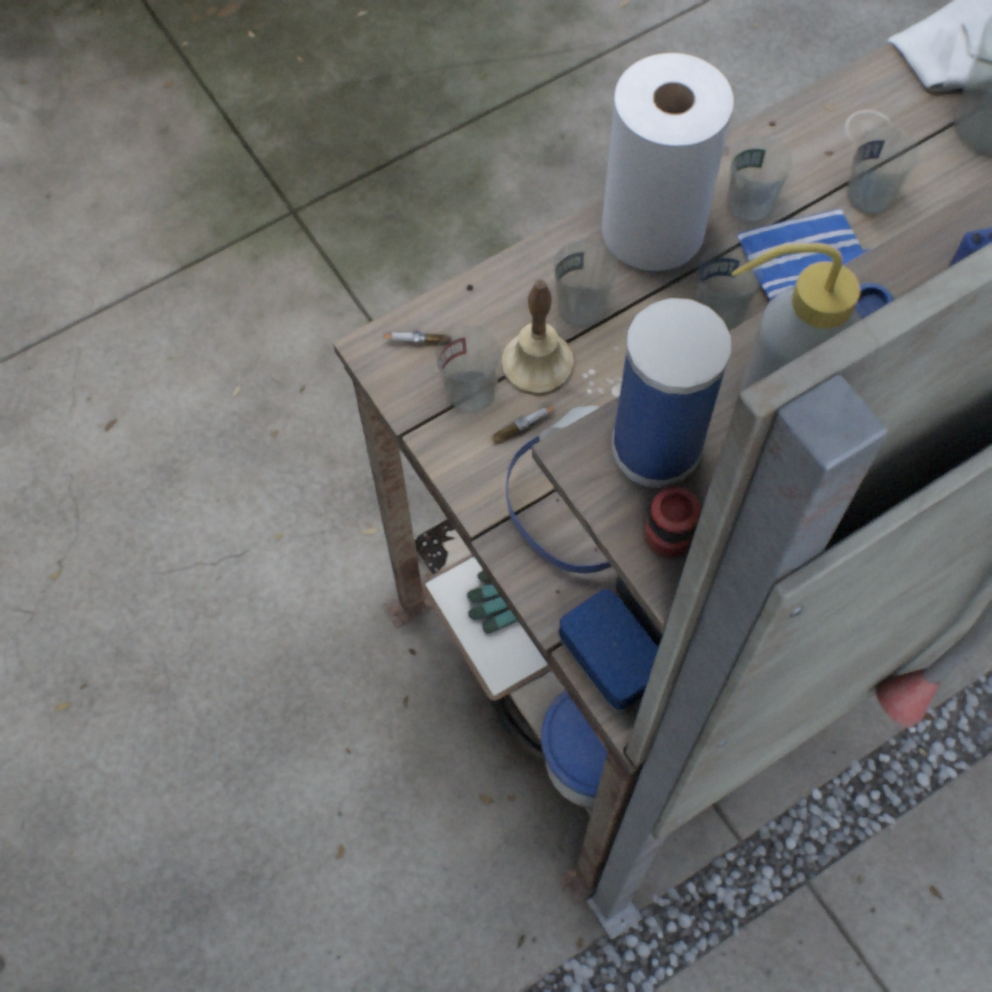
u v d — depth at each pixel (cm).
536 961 208.3
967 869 213.4
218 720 225.5
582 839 216.2
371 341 156.9
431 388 154.0
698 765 114.7
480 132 278.6
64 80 286.2
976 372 83.2
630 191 149.1
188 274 264.4
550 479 104.7
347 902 212.5
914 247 112.3
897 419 81.4
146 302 261.7
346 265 264.8
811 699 122.4
